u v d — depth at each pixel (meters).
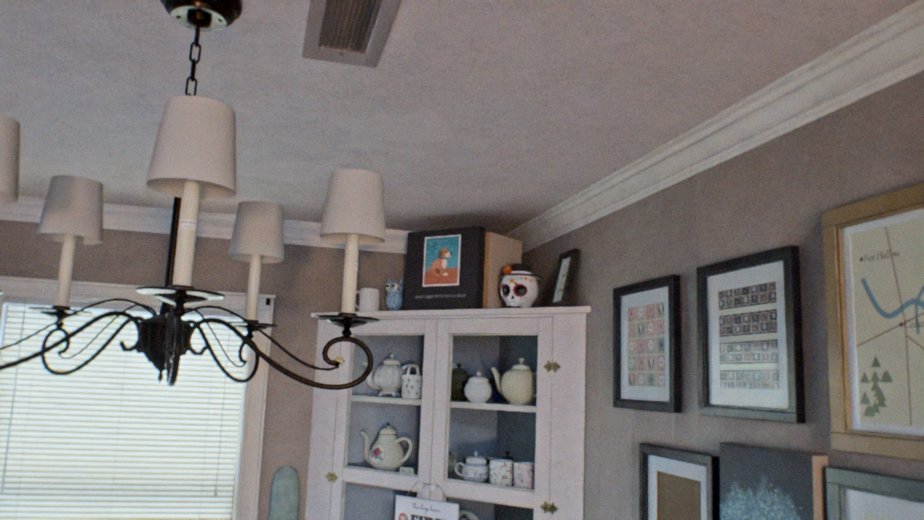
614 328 2.040
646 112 1.605
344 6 1.192
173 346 0.864
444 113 1.662
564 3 1.157
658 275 1.885
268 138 1.887
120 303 2.742
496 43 1.306
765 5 1.133
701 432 1.643
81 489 2.604
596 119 1.660
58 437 2.610
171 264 1.104
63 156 2.116
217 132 0.855
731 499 1.453
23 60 1.447
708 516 1.544
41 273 2.662
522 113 1.643
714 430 1.597
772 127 1.472
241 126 1.802
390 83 1.504
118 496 2.633
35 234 2.676
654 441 1.836
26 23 1.286
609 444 2.070
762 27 1.203
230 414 2.780
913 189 1.105
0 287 2.602
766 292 1.448
